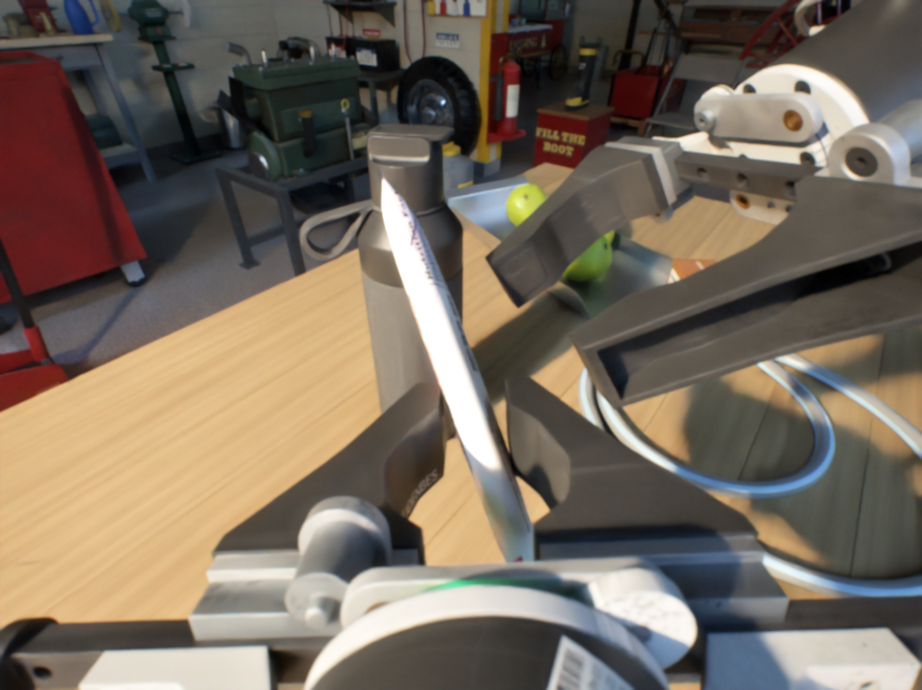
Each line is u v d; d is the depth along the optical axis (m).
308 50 3.953
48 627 0.088
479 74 3.200
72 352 1.879
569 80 7.164
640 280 0.632
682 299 0.116
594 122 3.363
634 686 0.055
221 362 0.495
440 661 0.053
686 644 0.065
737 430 0.422
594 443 0.119
